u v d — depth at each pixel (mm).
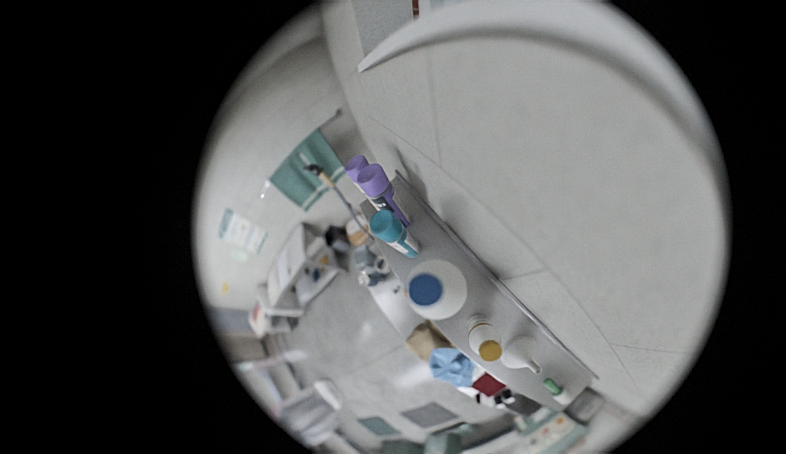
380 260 844
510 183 116
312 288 1254
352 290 1525
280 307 619
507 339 312
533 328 321
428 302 125
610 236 59
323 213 1306
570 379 199
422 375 1091
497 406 351
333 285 1517
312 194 832
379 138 434
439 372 556
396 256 413
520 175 101
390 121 230
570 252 102
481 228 236
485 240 257
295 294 1191
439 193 292
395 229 253
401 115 177
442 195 285
